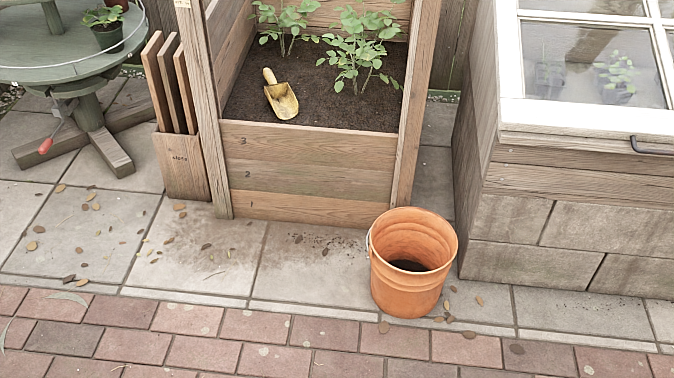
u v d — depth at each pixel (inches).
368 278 70.97
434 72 96.17
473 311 67.80
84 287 69.32
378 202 72.82
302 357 63.10
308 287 69.80
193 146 72.77
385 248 69.72
